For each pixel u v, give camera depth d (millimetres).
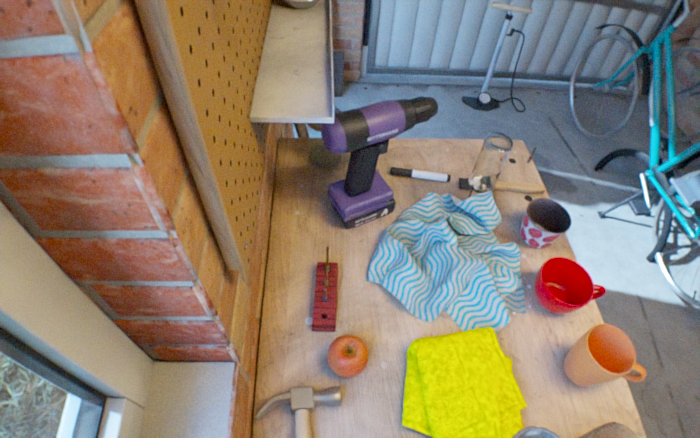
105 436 382
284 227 788
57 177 231
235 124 382
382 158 930
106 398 406
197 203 344
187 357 485
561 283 730
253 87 481
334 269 710
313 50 555
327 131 608
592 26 2487
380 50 2585
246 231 435
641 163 2336
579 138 2439
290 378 608
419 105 661
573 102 2456
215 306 397
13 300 250
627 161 2336
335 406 572
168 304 370
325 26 602
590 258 1862
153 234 288
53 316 295
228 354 480
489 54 2641
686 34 2429
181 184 303
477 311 694
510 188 879
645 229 2000
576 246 1903
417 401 577
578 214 2035
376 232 794
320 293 679
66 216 261
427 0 2337
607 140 2451
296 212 814
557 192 2126
